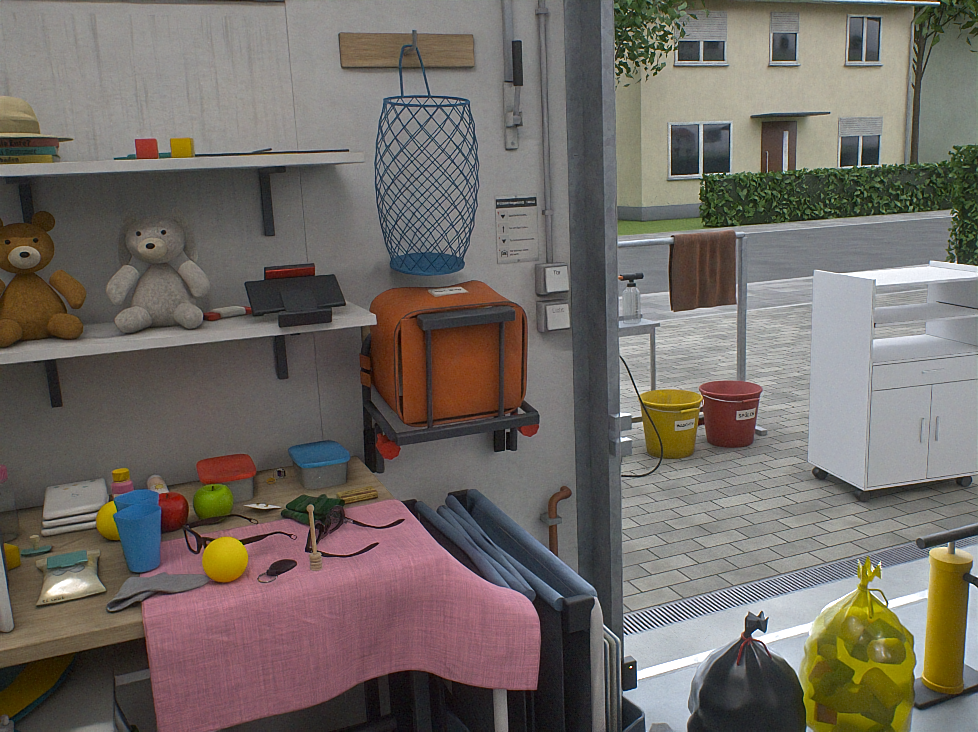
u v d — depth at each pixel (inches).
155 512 58.46
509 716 66.18
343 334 79.53
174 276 67.61
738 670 82.00
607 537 89.88
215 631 53.78
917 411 146.36
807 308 338.55
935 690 95.05
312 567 57.79
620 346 283.98
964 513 142.29
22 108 60.74
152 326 68.16
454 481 86.15
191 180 72.58
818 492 153.90
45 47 67.12
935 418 147.51
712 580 123.51
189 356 74.93
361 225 78.42
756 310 339.22
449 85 79.17
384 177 78.44
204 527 66.21
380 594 57.55
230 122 72.91
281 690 55.76
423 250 80.94
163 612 53.14
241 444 77.85
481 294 74.93
